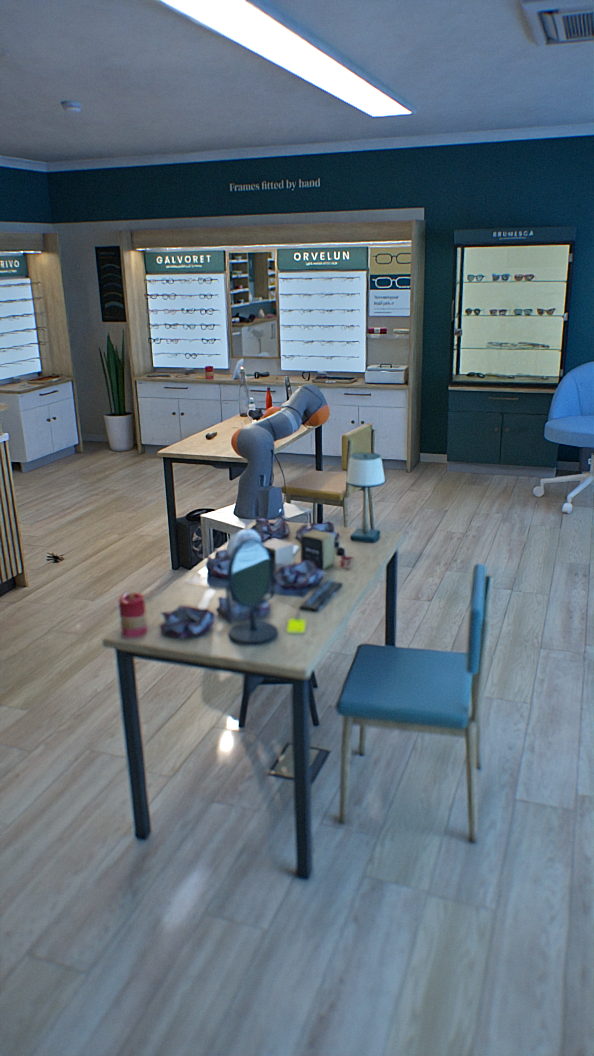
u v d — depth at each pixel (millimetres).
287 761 3072
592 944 2238
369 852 2602
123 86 4347
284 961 2209
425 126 6026
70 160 7559
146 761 3100
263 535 3197
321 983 2141
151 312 7796
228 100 4816
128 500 6436
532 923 2313
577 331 6609
